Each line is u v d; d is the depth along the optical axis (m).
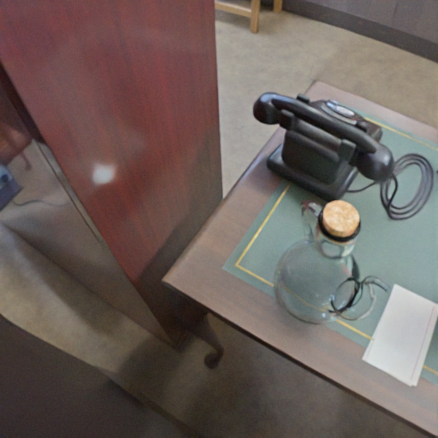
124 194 0.502
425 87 1.903
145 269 0.672
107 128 0.408
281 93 1.873
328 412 1.067
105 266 0.679
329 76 1.950
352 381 0.435
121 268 0.598
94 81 0.356
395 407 0.414
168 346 1.200
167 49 0.432
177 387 1.127
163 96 0.474
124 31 0.356
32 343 0.510
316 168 0.545
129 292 0.757
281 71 1.978
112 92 0.387
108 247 0.530
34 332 1.228
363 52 2.084
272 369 1.150
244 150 1.660
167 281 0.522
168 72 0.457
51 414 0.256
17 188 0.620
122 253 0.571
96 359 1.178
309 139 0.526
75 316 1.261
